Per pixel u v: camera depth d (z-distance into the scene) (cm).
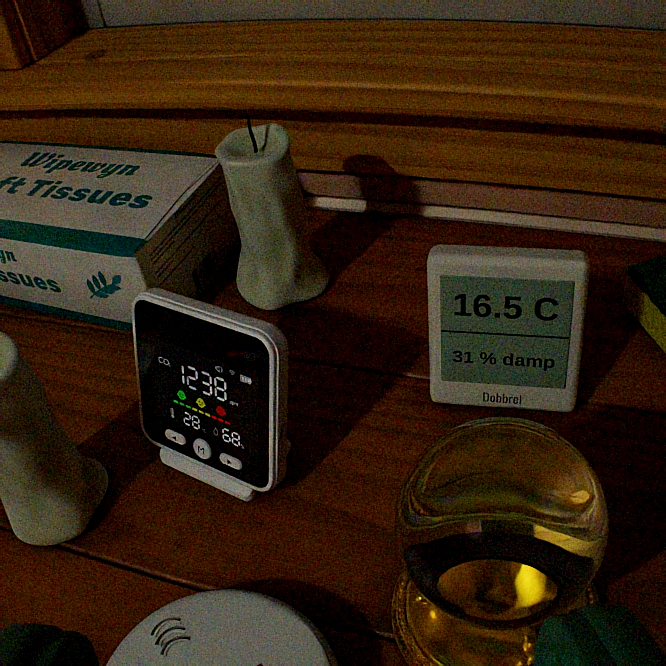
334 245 54.4
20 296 52.8
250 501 39.2
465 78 45.7
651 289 42.3
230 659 30.1
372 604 34.1
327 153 55.3
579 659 8.0
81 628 34.7
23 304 53.5
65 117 60.7
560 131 48.1
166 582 36.2
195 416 39.0
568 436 39.6
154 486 40.6
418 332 46.8
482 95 44.8
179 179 50.2
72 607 35.6
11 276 51.4
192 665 30.1
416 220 55.4
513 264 36.2
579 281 35.8
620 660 7.7
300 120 54.0
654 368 42.1
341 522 37.6
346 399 43.6
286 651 30.1
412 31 52.4
